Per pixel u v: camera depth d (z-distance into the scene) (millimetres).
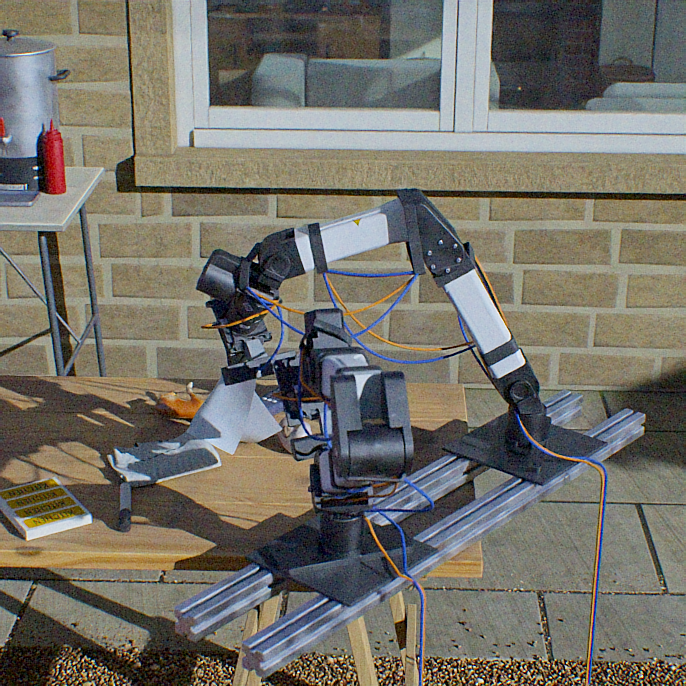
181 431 2531
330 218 4413
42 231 3850
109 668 3184
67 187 4120
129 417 2584
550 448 2367
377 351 4574
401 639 2839
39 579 3526
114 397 2665
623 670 3190
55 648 3242
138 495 2309
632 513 3844
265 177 4323
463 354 4565
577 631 3319
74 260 4499
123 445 2478
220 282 2217
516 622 3353
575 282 4460
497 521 2204
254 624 2799
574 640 3285
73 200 3998
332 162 4298
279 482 2353
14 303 4562
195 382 2731
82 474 2377
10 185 4050
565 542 3700
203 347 4593
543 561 3611
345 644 3267
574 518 3817
